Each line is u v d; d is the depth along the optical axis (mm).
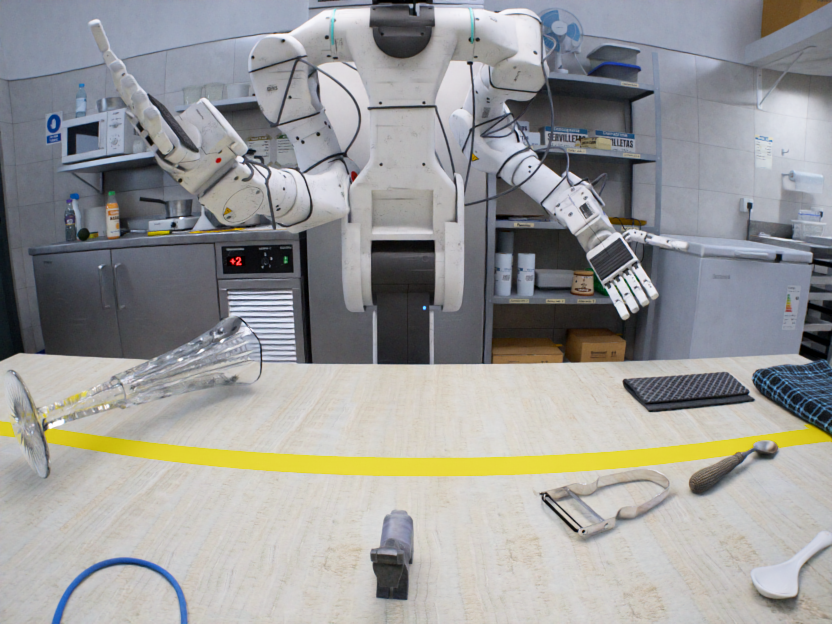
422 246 886
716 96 2380
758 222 2527
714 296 1955
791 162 2453
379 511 429
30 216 2565
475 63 1703
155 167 2512
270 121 823
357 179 832
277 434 577
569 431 581
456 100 1739
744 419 570
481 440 566
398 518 350
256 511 420
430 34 735
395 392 715
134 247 1965
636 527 383
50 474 432
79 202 2551
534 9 2293
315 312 1931
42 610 264
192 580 318
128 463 480
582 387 721
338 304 1923
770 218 2543
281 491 456
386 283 879
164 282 1998
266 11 2300
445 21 736
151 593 296
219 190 585
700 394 642
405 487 470
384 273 873
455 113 1048
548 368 810
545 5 2285
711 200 2530
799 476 418
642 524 386
